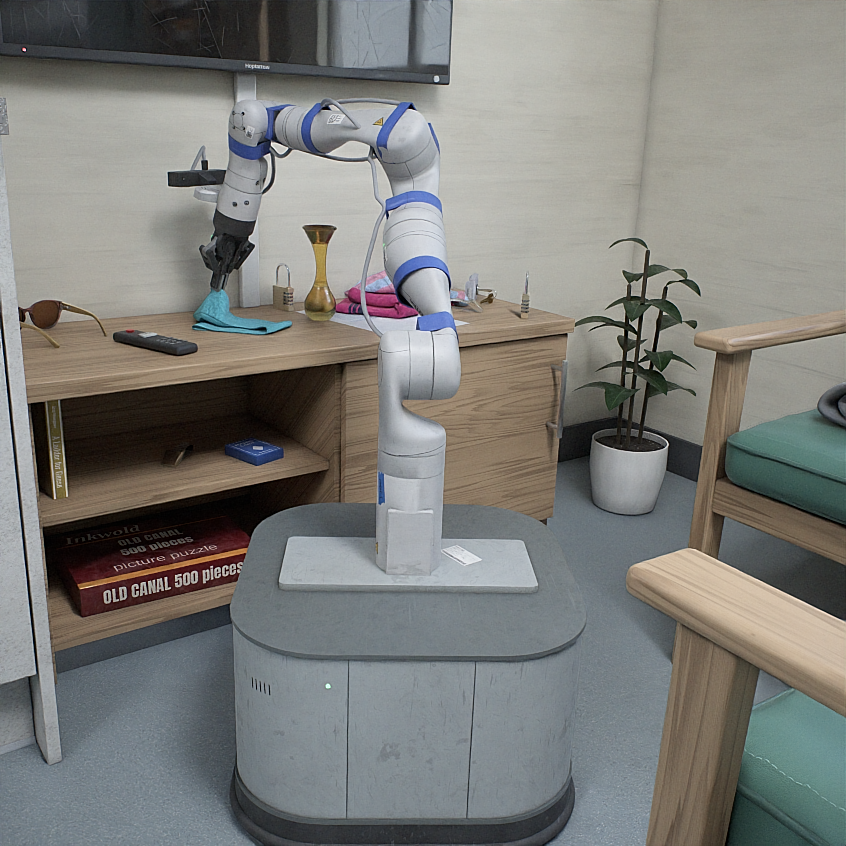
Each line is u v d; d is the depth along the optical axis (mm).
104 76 1692
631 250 2610
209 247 1694
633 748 1436
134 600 1639
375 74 1932
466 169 2210
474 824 1190
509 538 1436
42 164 1671
